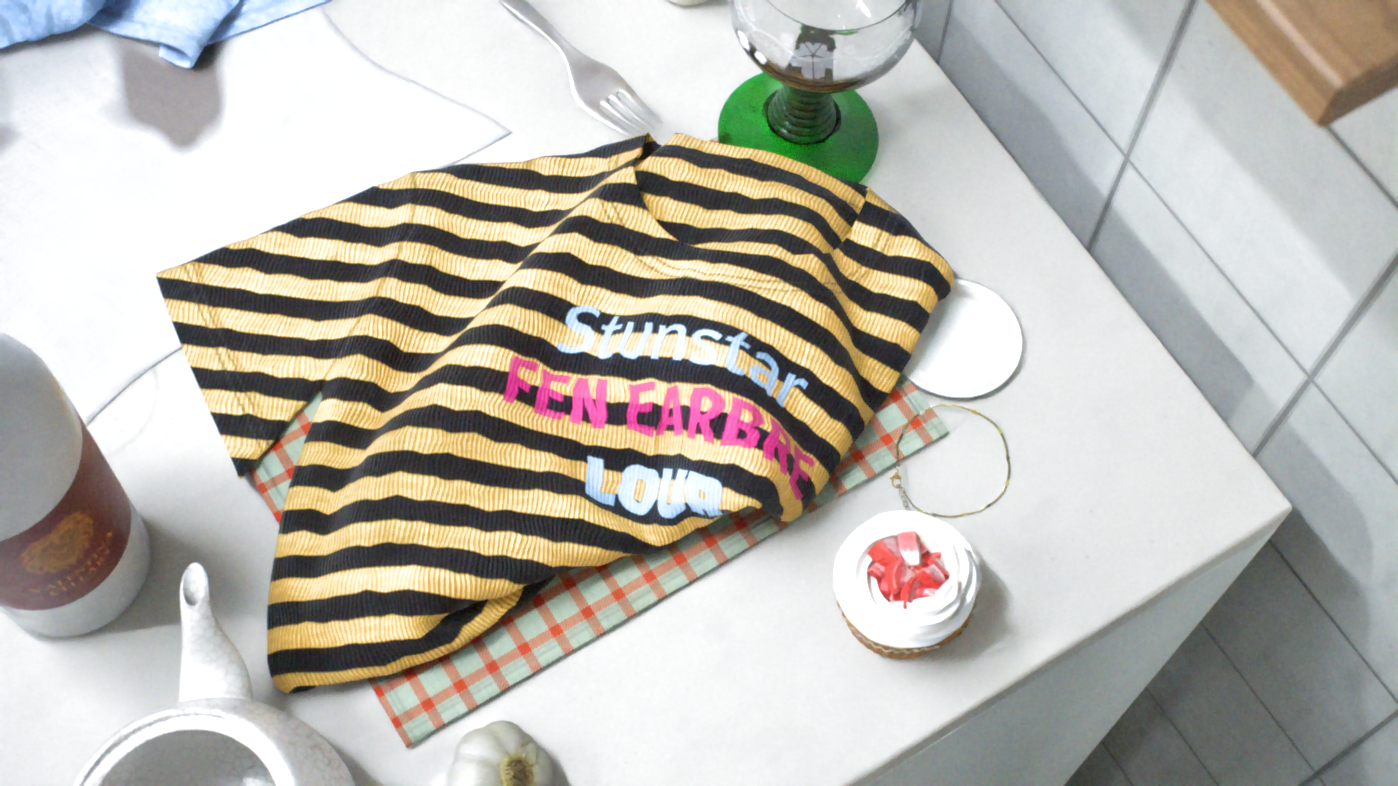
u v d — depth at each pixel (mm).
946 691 886
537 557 875
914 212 991
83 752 867
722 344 897
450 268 964
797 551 913
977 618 901
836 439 909
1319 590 1057
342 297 960
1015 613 902
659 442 903
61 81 1015
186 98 1012
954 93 1022
